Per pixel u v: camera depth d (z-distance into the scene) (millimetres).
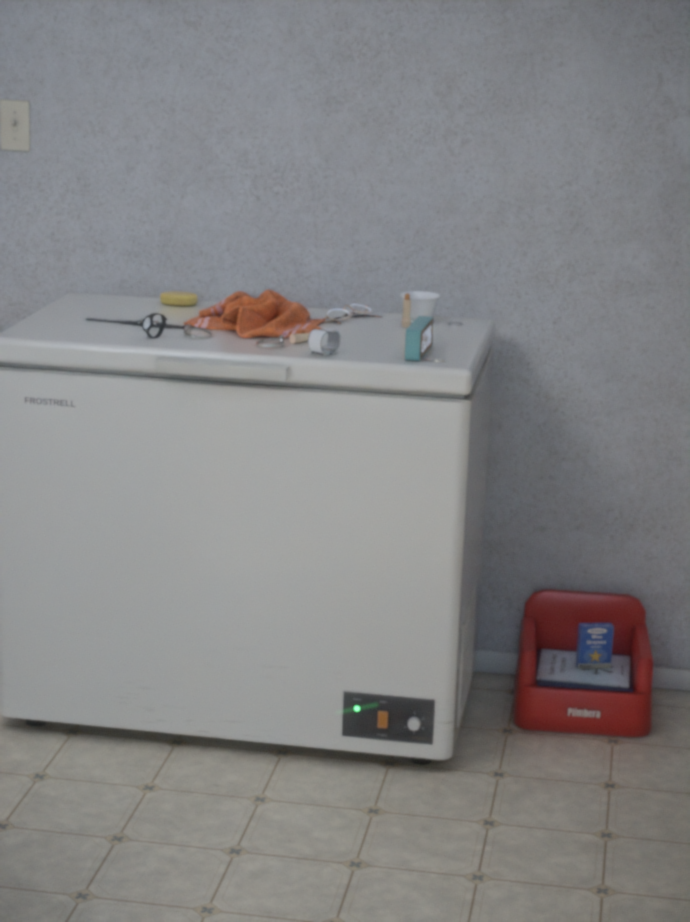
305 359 3742
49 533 3925
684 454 4284
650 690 4147
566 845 3648
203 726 3983
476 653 4384
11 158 4357
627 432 4292
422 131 4189
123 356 3794
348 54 4171
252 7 4178
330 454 3781
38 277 4421
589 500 4347
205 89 4243
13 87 4313
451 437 3732
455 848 3620
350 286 4307
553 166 4163
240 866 3522
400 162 4215
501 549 4412
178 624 3931
